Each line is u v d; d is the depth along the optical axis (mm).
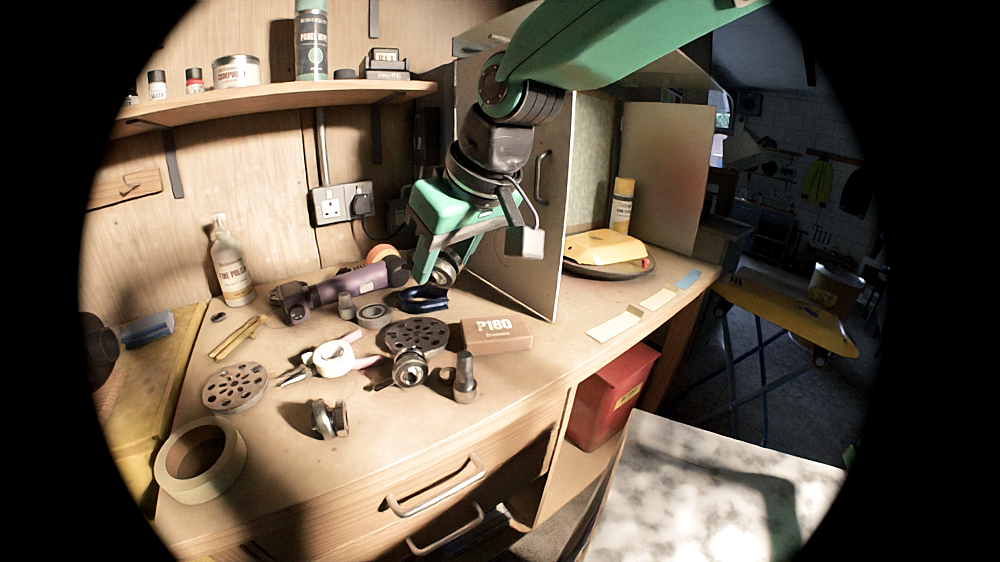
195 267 556
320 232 717
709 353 1836
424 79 676
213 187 527
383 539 385
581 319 541
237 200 570
